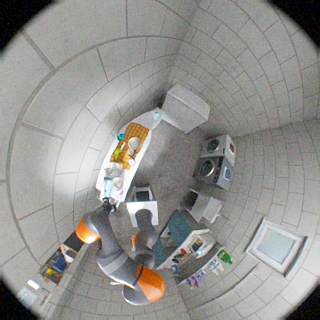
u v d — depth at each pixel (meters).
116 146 0.680
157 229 1.702
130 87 0.432
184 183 1.877
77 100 0.144
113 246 0.153
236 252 0.362
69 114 0.147
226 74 0.385
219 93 0.761
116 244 0.172
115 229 1.390
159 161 1.701
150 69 0.402
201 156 1.929
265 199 0.428
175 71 0.716
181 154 1.844
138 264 0.142
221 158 1.221
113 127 0.630
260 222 0.345
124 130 0.698
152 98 1.088
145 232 0.462
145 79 0.497
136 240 0.383
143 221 0.613
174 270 0.739
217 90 0.731
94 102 0.248
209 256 0.652
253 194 0.663
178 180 1.830
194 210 1.264
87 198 0.575
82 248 0.431
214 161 1.386
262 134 0.659
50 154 0.120
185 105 1.009
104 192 0.576
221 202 1.176
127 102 0.569
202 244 0.765
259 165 0.693
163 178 1.729
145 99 0.881
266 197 0.424
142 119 0.744
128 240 1.467
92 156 0.506
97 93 0.222
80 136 0.288
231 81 0.434
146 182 1.630
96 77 0.140
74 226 0.318
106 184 0.590
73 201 0.341
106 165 0.655
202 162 1.762
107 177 0.658
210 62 0.342
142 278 0.082
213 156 1.526
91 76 0.115
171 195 1.788
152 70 0.437
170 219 1.798
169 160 1.762
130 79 0.348
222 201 1.187
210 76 0.560
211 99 0.980
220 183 1.139
